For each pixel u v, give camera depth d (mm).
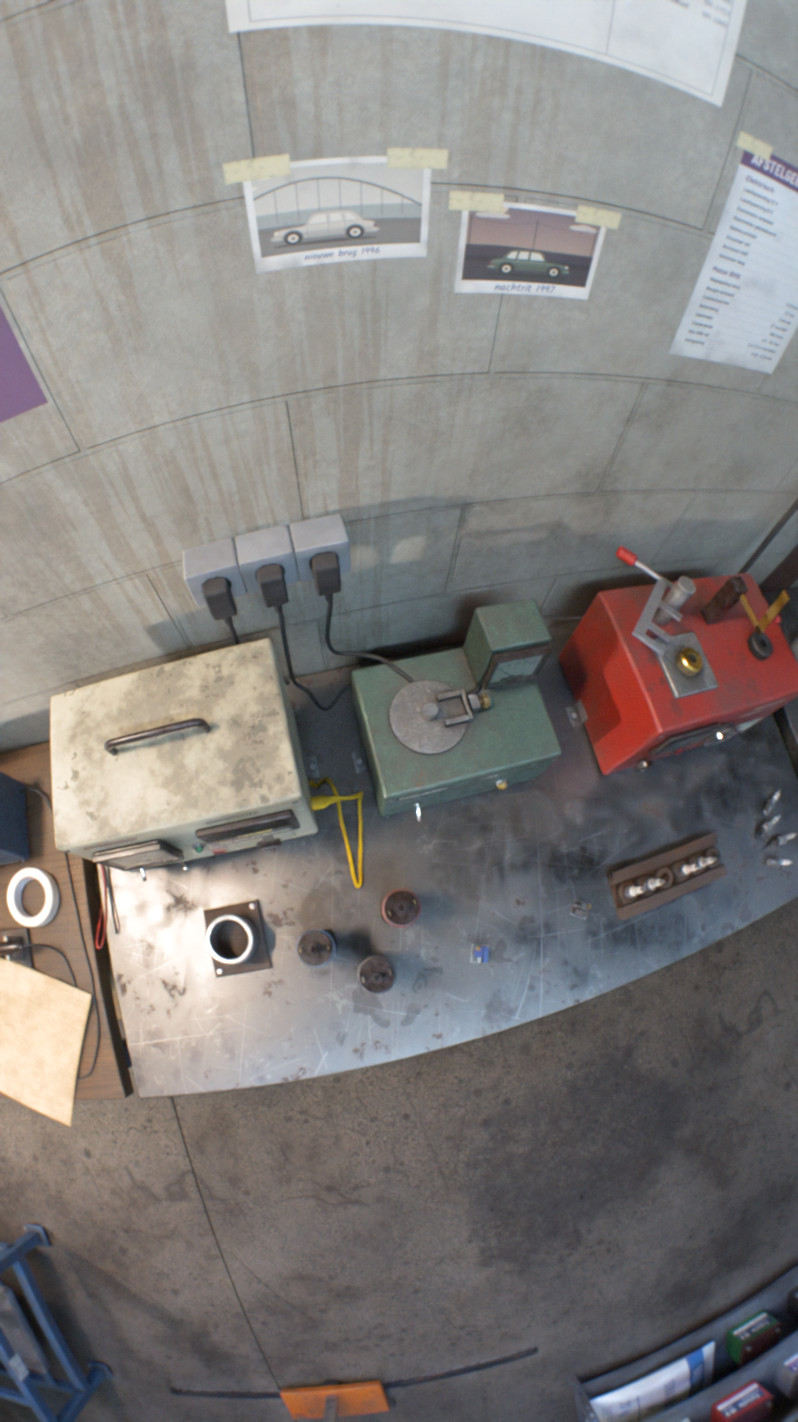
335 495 613
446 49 142
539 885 885
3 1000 822
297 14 109
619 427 560
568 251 326
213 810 671
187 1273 1268
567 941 850
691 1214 1249
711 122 157
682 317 389
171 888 902
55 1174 1395
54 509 506
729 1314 929
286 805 697
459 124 208
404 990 836
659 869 861
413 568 792
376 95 183
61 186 198
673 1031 1535
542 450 592
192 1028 819
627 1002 1589
